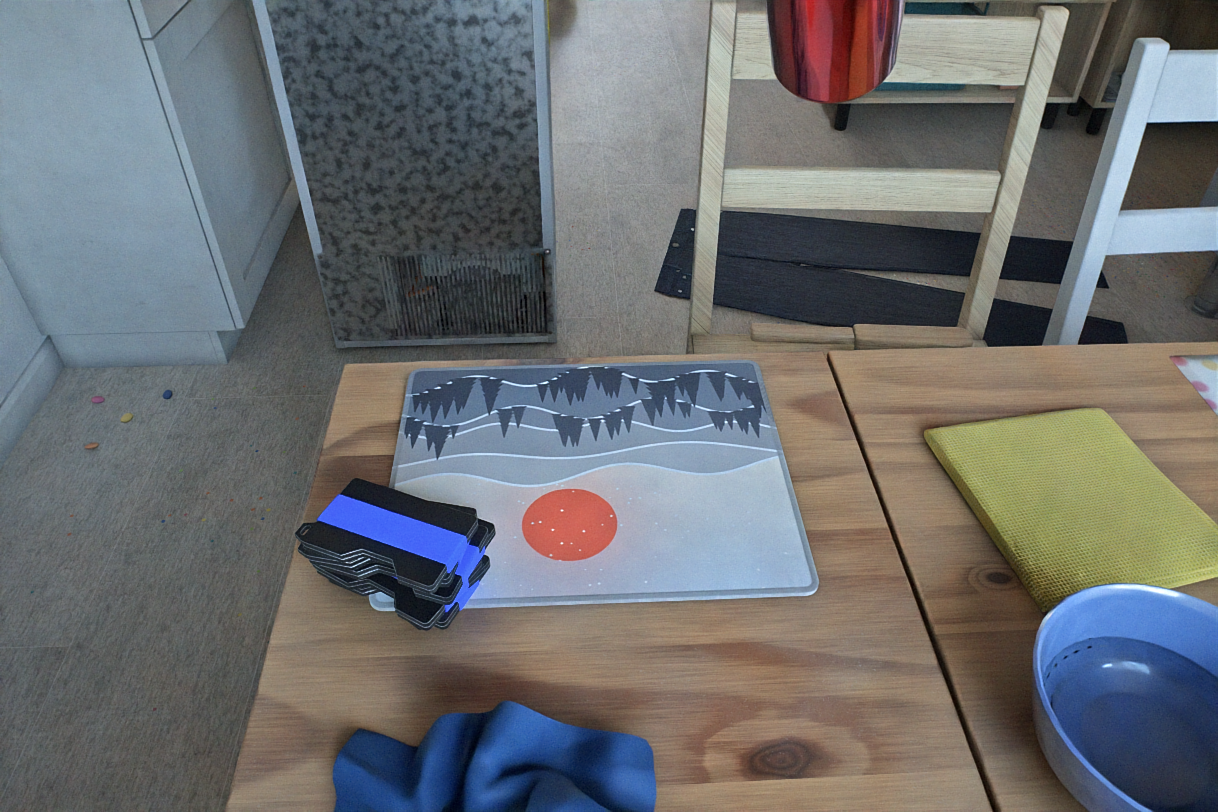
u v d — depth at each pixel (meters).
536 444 0.651
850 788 0.464
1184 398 0.701
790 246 2.275
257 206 1.969
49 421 1.771
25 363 1.781
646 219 2.384
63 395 1.831
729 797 0.460
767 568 0.568
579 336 1.994
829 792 0.462
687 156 2.667
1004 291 2.143
